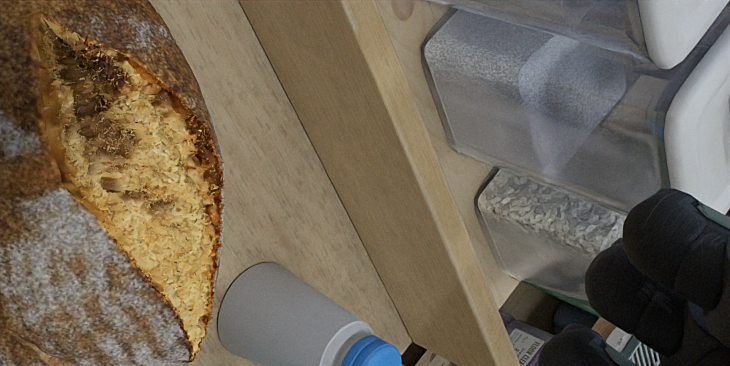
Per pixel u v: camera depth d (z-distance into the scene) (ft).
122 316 1.484
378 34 1.724
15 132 1.346
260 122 1.999
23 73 1.344
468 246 2.117
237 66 1.914
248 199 2.037
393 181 1.997
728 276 0.502
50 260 1.416
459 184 2.410
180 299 1.517
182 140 1.484
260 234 2.091
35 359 1.517
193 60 1.835
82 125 1.404
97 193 1.388
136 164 1.431
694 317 0.555
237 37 1.894
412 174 1.922
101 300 1.458
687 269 0.516
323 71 1.852
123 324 1.494
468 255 2.127
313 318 1.962
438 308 2.327
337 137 2.015
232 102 1.932
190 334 1.535
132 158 1.421
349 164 2.071
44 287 1.434
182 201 1.472
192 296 1.530
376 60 1.740
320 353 1.920
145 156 1.425
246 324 2.021
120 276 1.447
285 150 2.073
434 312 2.361
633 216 0.539
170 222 1.475
